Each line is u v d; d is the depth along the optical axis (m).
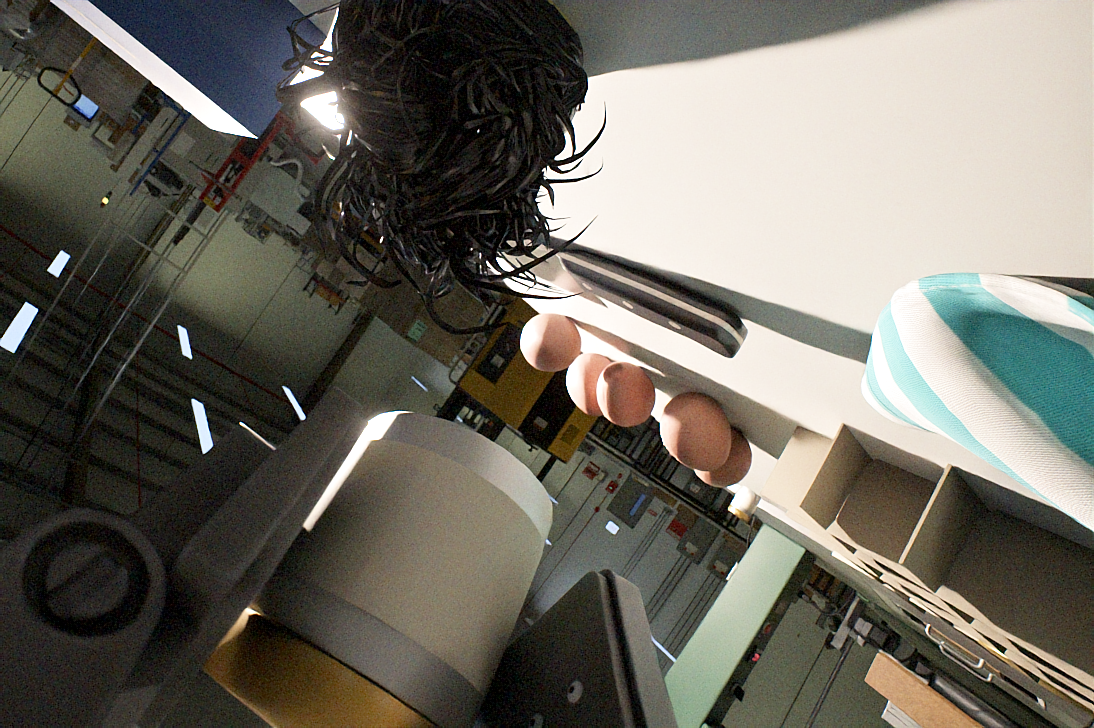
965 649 0.878
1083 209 0.085
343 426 0.066
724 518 6.736
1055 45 0.068
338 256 9.515
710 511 6.945
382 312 7.793
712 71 0.121
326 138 5.218
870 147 0.104
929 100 0.085
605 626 0.058
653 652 0.056
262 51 0.257
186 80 0.240
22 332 8.823
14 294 13.529
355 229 0.169
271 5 0.253
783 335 0.221
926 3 0.073
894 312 0.136
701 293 0.248
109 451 10.668
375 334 22.413
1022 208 0.091
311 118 4.836
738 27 0.104
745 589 1.157
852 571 0.913
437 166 0.146
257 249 19.507
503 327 5.780
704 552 10.629
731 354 0.231
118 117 4.767
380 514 0.073
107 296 16.533
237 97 0.254
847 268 0.146
